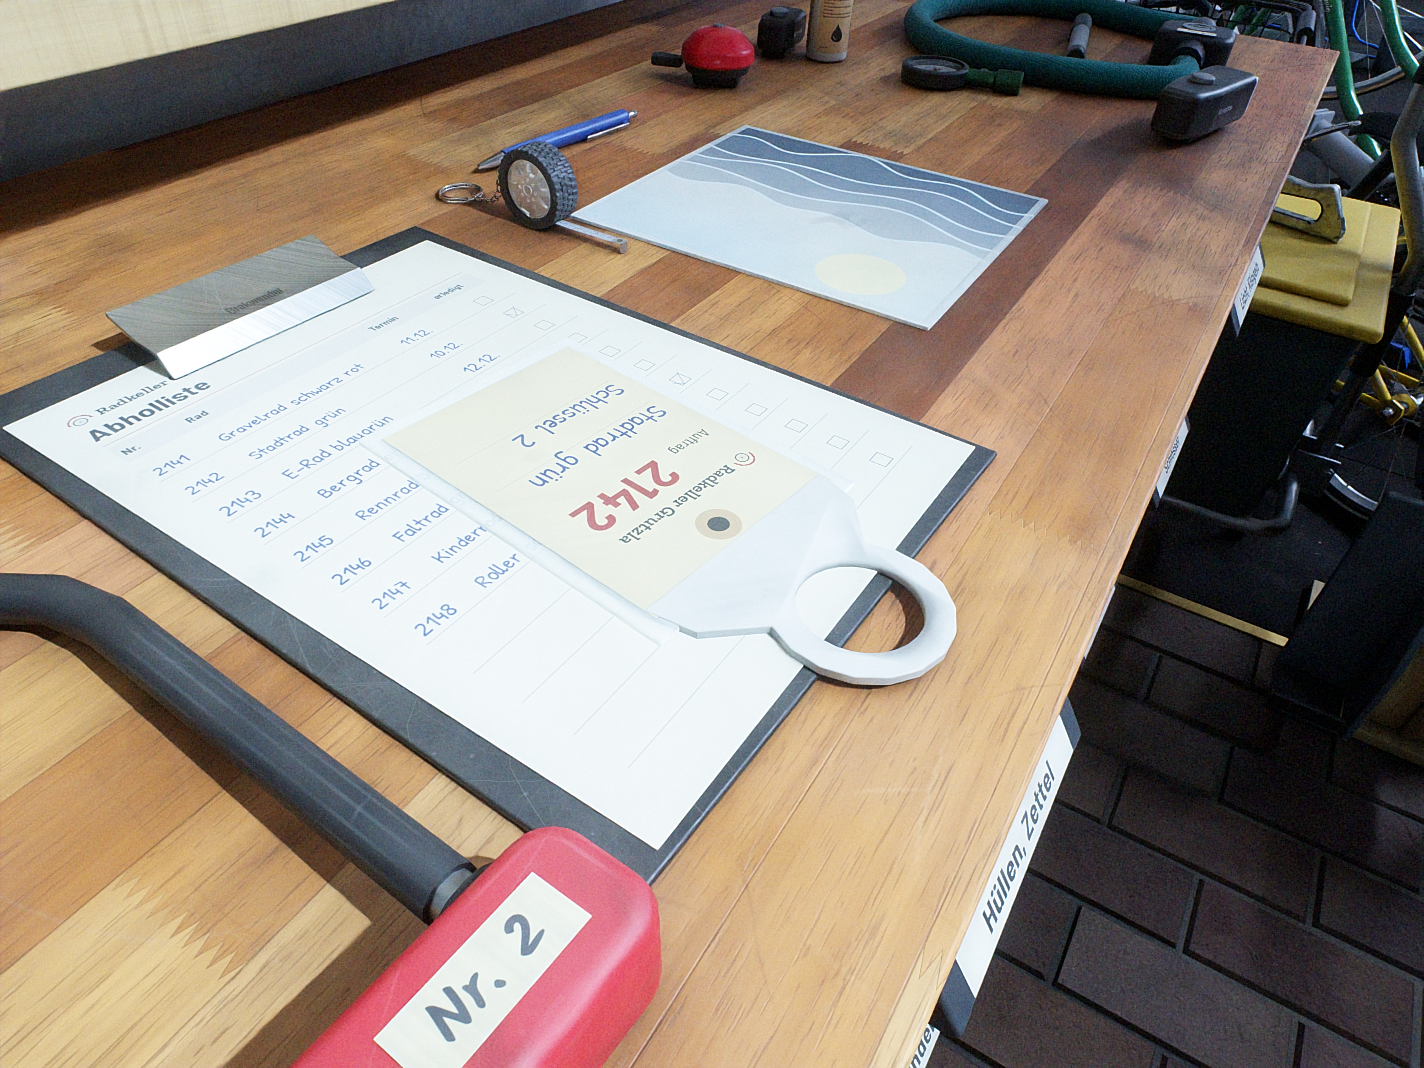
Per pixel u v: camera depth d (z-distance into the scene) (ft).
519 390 1.232
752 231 1.676
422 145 1.939
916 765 0.842
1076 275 1.615
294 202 1.697
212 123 1.980
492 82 2.276
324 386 1.234
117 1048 0.640
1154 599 5.033
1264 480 4.174
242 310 1.307
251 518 1.033
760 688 0.886
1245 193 1.943
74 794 0.783
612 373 1.273
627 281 1.523
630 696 0.871
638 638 0.926
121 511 1.035
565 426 1.175
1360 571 3.783
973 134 2.146
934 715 0.886
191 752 0.819
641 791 0.796
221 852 0.750
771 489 1.097
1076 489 1.159
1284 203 4.384
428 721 0.843
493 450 1.131
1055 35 2.875
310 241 1.436
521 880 0.624
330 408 1.197
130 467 1.090
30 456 1.101
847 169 1.926
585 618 0.943
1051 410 1.291
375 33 2.489
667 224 1.682
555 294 1.454
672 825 0.773
